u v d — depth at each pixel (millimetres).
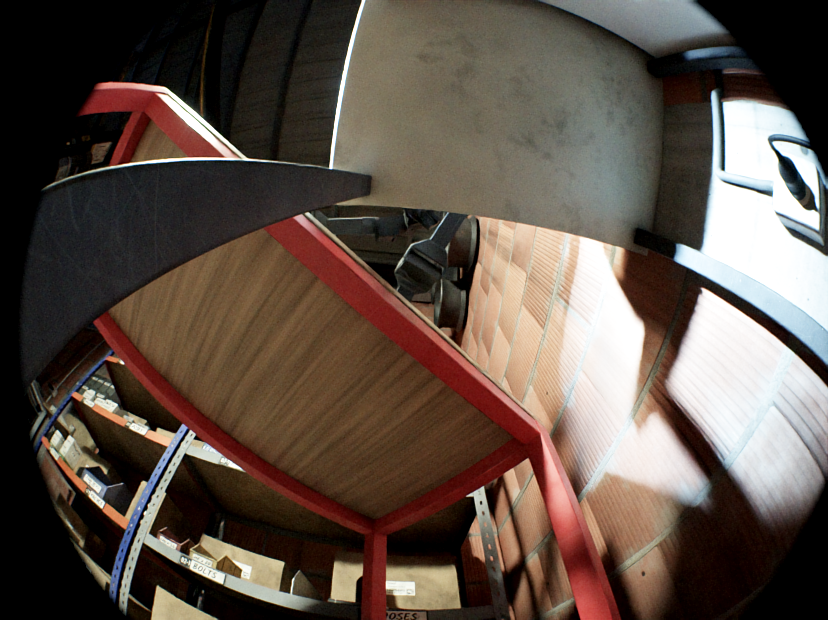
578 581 247
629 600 330
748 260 236
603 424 617
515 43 299
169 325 380
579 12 234
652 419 457
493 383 464
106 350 1627
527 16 268
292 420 476
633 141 372
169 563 457
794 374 157
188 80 2620
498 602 508
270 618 601
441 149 384
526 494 962
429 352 391
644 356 507
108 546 400
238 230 88
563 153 389
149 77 2073
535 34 287
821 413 90
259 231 338
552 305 947
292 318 396
